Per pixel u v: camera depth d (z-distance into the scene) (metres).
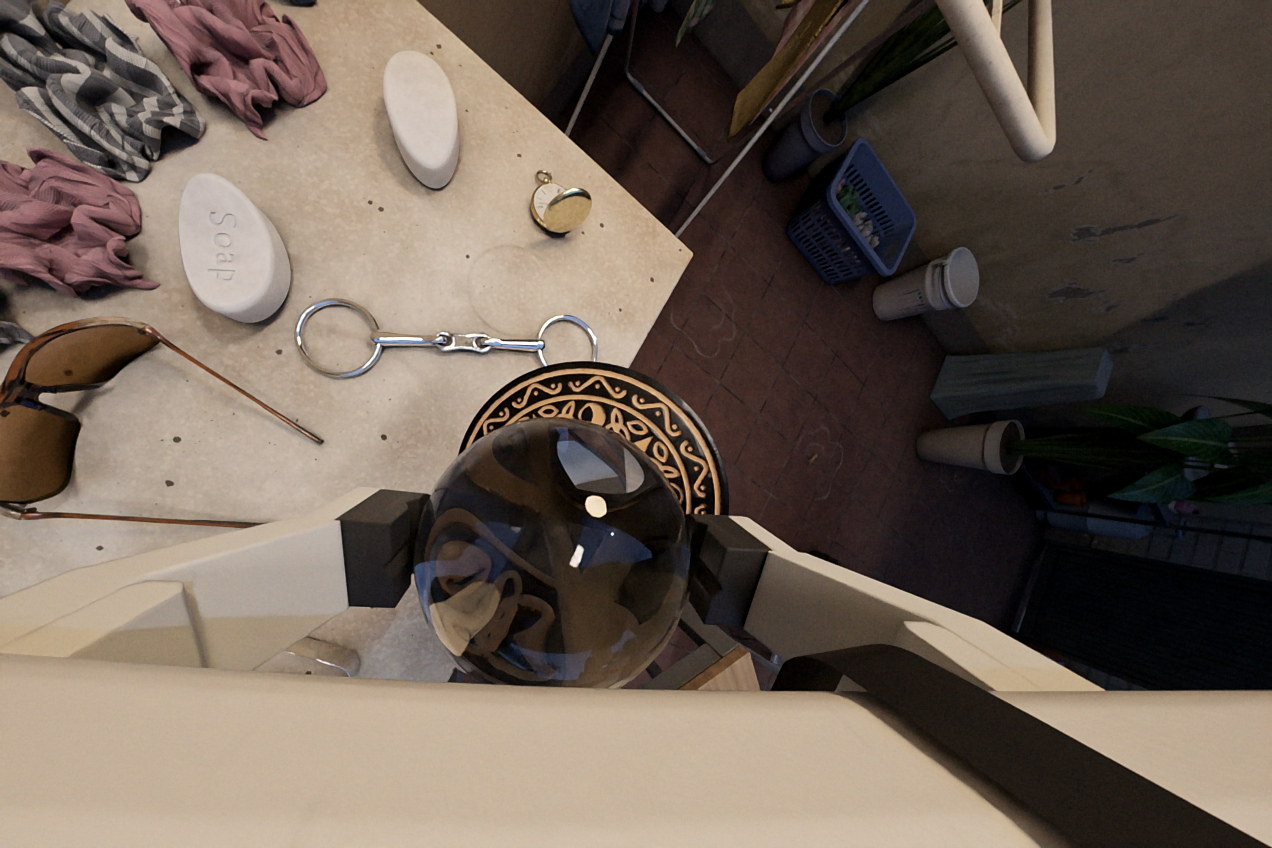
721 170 1.266
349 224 0.225
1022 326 1.502
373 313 0.232
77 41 0.171
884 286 1.546
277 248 0.199
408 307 0.240
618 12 0.271
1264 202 0.879
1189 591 1.791
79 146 0.167
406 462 0.245
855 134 1.222
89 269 0.171
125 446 0.193
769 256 1.364
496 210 0.255
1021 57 0.889
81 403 0.185
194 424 0.203
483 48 0.535
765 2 1.043
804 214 1.282
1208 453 0.983
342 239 0.224
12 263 0.153
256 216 0.187
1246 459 1.028
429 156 0.215
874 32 0.985
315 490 0.227
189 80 0.193
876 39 0.482
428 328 0.245
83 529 0.188
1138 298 1.200
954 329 1.688
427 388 0.247
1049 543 2.316
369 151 0.226
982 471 2.021
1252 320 1.088
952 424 1.880
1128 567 1.999
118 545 0.194
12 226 0.158
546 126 0.264
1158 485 1.096
